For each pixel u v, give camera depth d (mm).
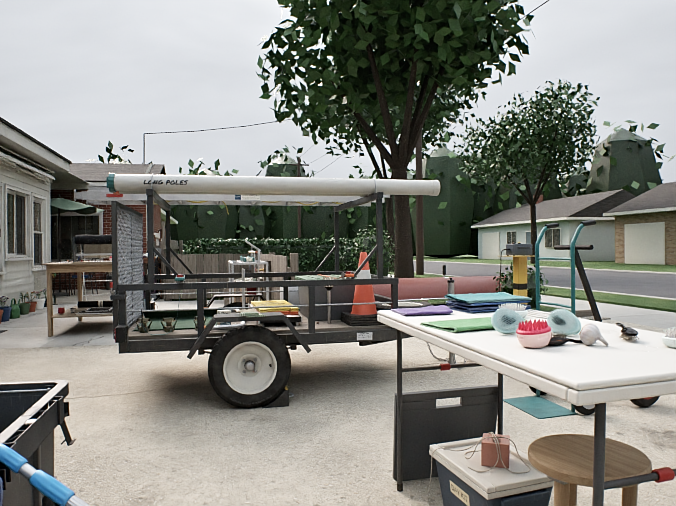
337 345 5332
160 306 9185
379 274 3543
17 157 8231
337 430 2814
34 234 9602
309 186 3528
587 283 3223
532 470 1741
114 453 2481
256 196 4115
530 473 1718
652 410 3015
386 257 12401
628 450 1353
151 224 3196
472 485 1673
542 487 1653
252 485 2148
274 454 2483
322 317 3870
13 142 7389
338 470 2294
